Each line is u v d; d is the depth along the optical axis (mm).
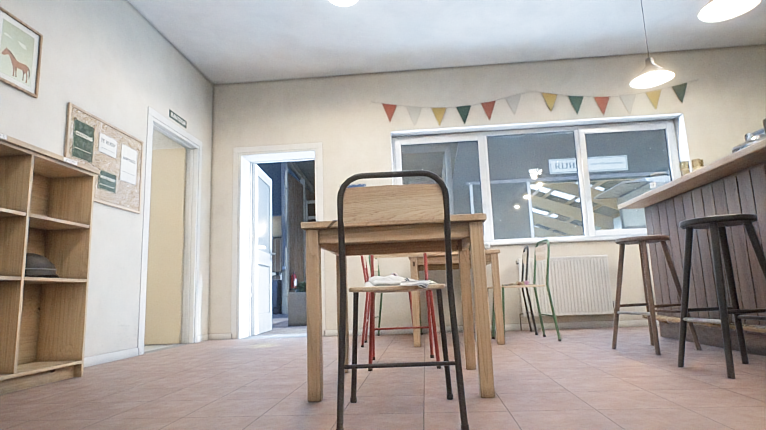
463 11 4413
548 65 5419
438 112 5425
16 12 2922
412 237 2061
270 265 6487
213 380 2591
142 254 4095
